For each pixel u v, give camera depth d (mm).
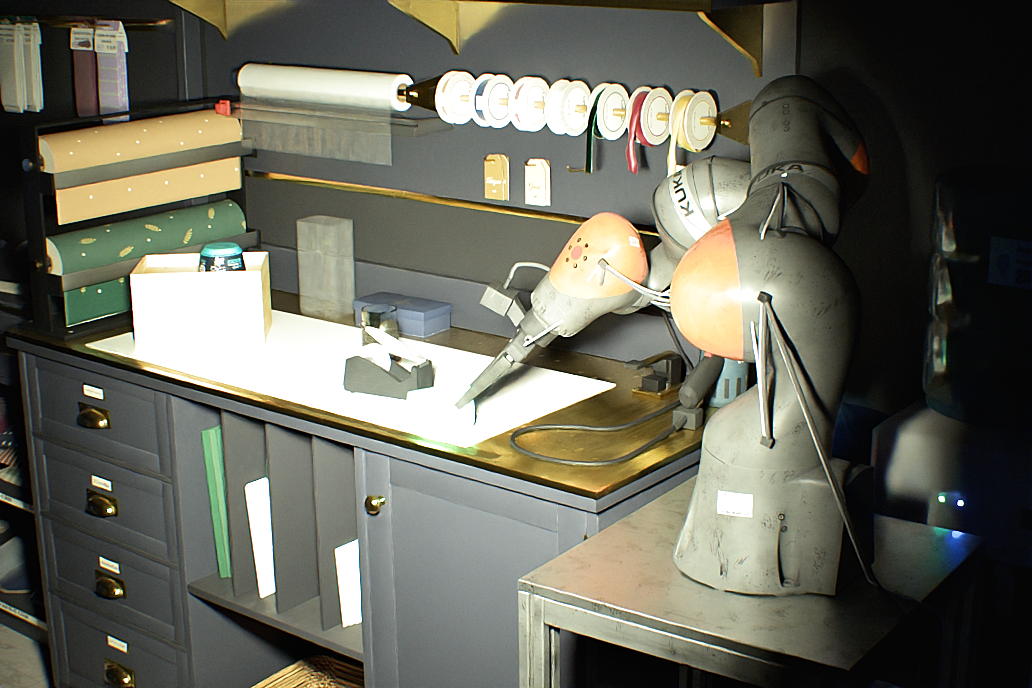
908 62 2548
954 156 2534
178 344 3119
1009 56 2439
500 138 3089
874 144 2619
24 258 3954
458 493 2577
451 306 3238
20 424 3862
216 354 3076
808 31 2648
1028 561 2225
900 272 2640
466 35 3085
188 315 3105
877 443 2339
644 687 2594
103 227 3294
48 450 3306
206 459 3066
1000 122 2472
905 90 2562
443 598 2659
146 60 3696
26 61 3902
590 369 2971
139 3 3669
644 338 2976
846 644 1890
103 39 3538
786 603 2005
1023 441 2249
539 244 3109
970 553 2146
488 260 3199
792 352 1981
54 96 3953
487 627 2609
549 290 2532
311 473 2975
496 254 3183
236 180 3516
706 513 2071
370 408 2747
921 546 2173
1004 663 2395
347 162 3360
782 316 1961
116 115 3280
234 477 2984
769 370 2820
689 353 2920
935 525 2307
